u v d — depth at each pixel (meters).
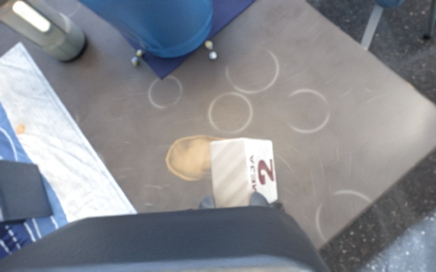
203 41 0.476
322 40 0.440
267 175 0.271
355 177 0.386
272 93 0.436
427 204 1.004
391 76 0.408
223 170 0.238
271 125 0.425
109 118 0.479
